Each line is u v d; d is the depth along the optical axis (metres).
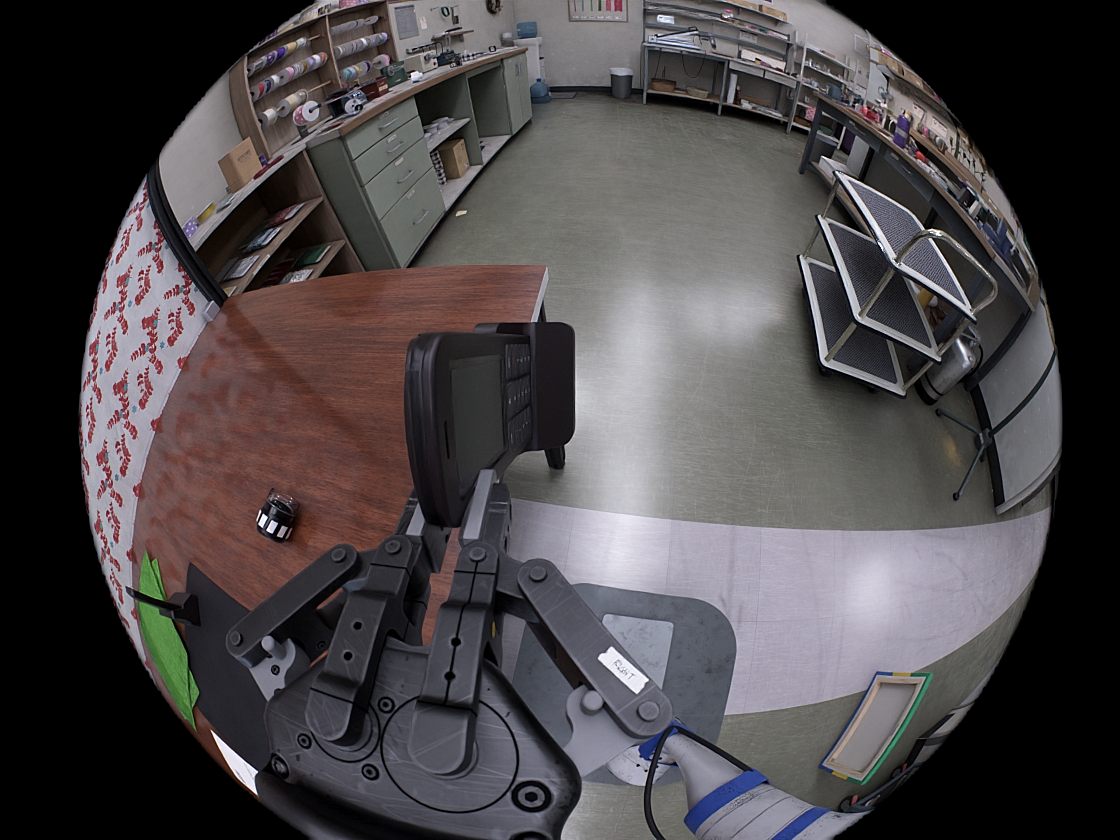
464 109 1.691
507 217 1.857
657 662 0.614
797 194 2.064
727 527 1.030
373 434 0.385
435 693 0.059
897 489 1.022
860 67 1.648
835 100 1.329
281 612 0.071
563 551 1.026
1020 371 0.687
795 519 1.021
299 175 0.934
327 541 0.326
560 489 1.116
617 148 2.359
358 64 1.034
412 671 0.067
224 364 0.472
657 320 1.424
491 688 0.067
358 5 0.558
